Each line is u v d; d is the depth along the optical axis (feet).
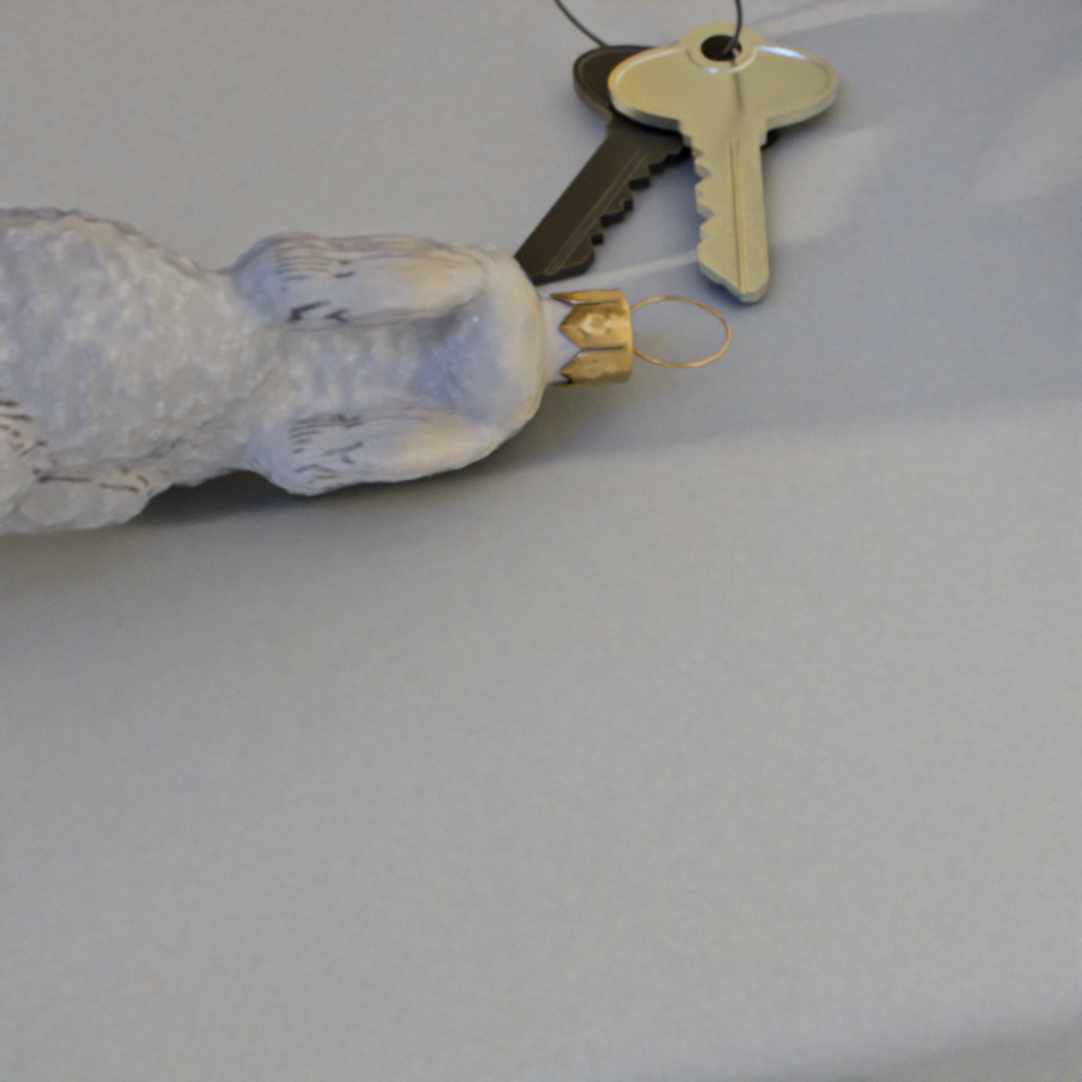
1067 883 0.904
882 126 1.165
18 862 0.937
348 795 0.947
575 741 0.956
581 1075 0.870
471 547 1.020
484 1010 0.886
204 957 0.906
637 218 1.136
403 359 1.010
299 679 0.983
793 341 1.082
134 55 1.231
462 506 1.034
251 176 1.170
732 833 0.926
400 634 0.994
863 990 0.881
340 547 1.024
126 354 0.937
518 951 0.900
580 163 1.162
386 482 1.045
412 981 0.895
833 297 1.097
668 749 0.951
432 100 1.196
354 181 1.163
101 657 0.996
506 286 1.000
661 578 1.004
